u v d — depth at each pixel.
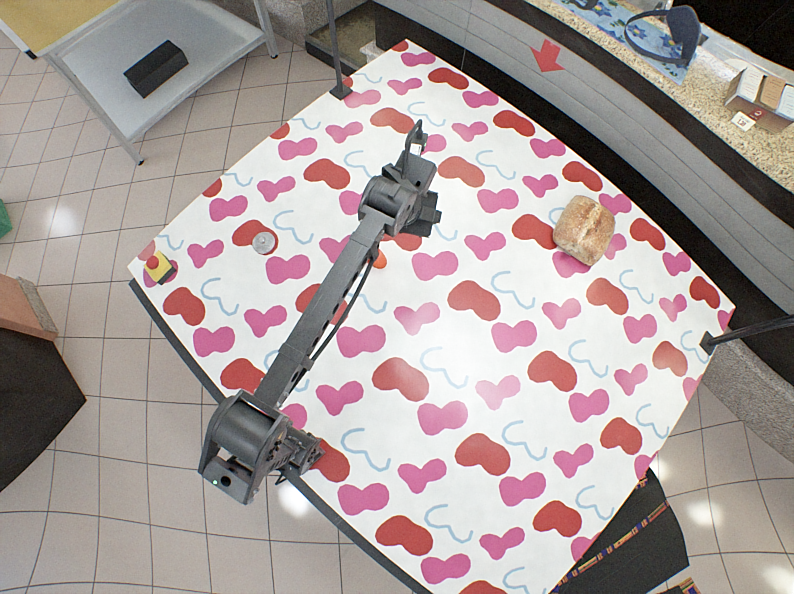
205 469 0.509
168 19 2.220
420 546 0.930
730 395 1.593
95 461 1.613
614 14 0.989
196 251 1.174
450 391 1.053
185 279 1.147
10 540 1.491
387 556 0.921
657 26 0.982
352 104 1.334
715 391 1.672
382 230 0.603
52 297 1.869
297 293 1.133
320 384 1.059
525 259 1.161
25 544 1.485
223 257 1.167
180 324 1.106
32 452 1.549
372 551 0.928
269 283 1.142
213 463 0.511
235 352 1.083
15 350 1.436
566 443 1.004
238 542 1.530
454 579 0.898
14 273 1.916
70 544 1.486
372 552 0.928
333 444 1.012
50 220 2.020
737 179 0.946
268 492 1.606
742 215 1.016
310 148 1.278
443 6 1.317
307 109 1.330
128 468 1.612
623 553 1.481
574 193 1.230
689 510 1.527
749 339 1.325
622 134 1.202
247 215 1.207
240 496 0.500
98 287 1.886
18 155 2.188
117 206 2.032
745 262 1.114
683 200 1.180
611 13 0.990
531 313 1.114
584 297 1.126
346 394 1.051
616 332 1.094
